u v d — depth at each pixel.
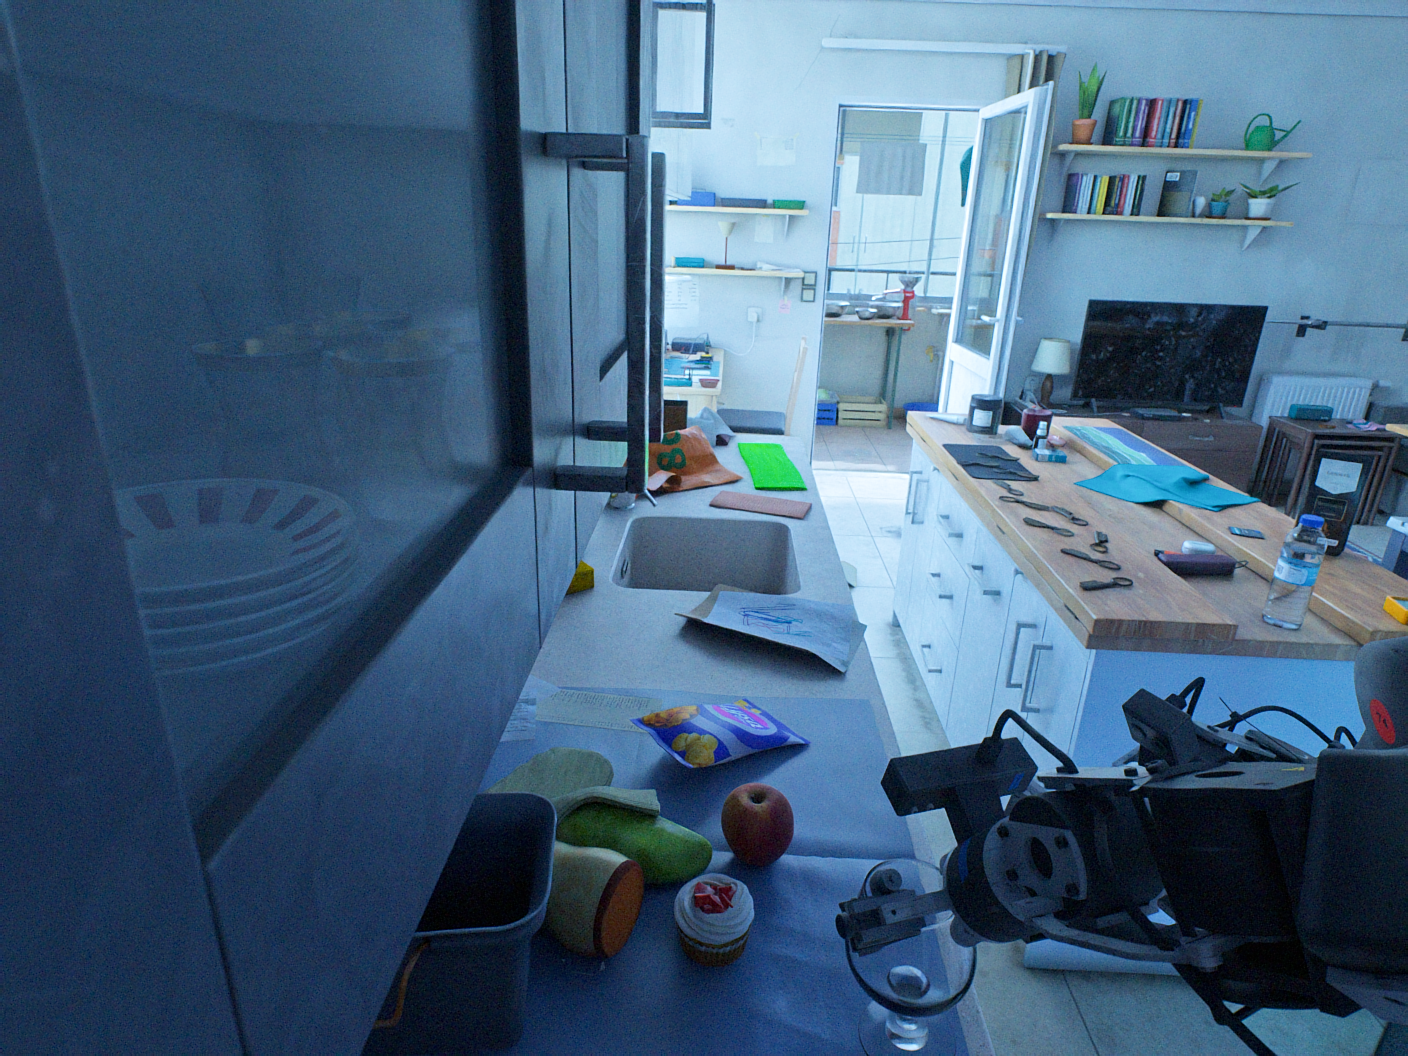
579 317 0.388
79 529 0.090
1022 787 0.494
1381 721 0.553
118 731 0.098
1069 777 0.382
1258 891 0.297
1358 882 0.259
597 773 0.859
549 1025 0.599
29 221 0.082
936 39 4.194
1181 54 4.184
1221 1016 0.296
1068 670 1.559
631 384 0.329
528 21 0.272
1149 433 4.464
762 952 0.665
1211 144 4.321
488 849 0.624
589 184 0.400
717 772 0.879
